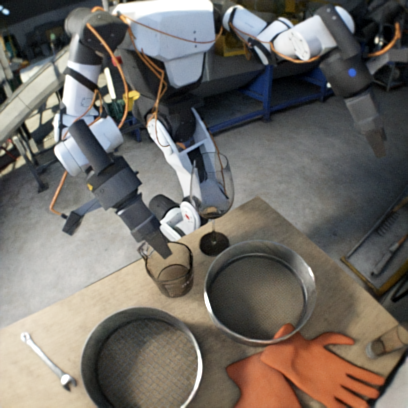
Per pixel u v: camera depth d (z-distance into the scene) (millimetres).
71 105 565
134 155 2401
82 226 1779
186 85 692
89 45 463
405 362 311
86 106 586
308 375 327
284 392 313
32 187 2204
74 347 398
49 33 11164
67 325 430
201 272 507
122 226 1753
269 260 513
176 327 426
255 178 2014
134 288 489
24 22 12950
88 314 449
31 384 334
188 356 377
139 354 391
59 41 4459
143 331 413
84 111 591
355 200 1750
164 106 732
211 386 345
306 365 339
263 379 335
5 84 1966
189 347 389
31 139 2506
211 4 575
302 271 452
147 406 323
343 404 287
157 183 2062
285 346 359
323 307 423
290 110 2916
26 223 1847
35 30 11566
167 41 537
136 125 2369
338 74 353
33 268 1520
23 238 1727
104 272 1486
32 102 1721
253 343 363
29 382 336
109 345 403
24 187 2222
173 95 705
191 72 662
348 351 352
